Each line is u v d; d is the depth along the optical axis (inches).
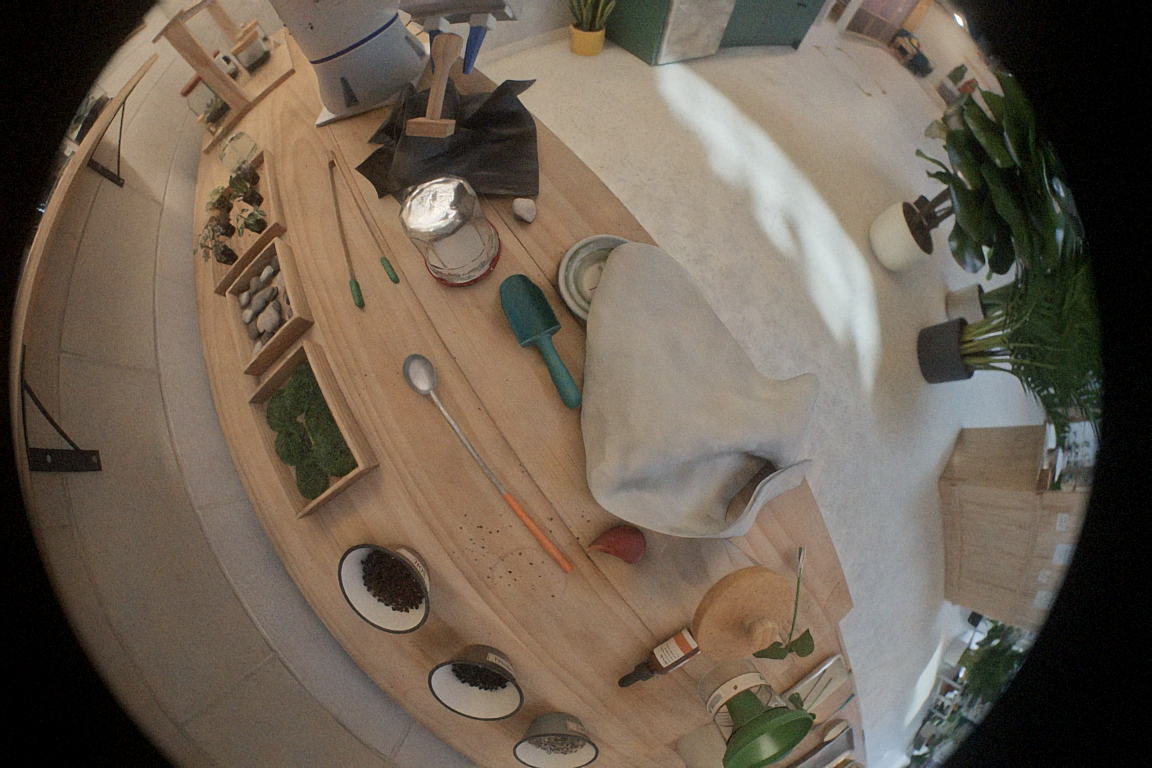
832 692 11.96
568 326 13.43
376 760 7.20
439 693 9.90
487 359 13.34
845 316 50.14
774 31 49.66
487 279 13.68
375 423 13.13
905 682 36.33
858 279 50.93
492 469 12.91
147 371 8.78
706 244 51.57
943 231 52.95
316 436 12.49
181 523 7.77
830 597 11.84
